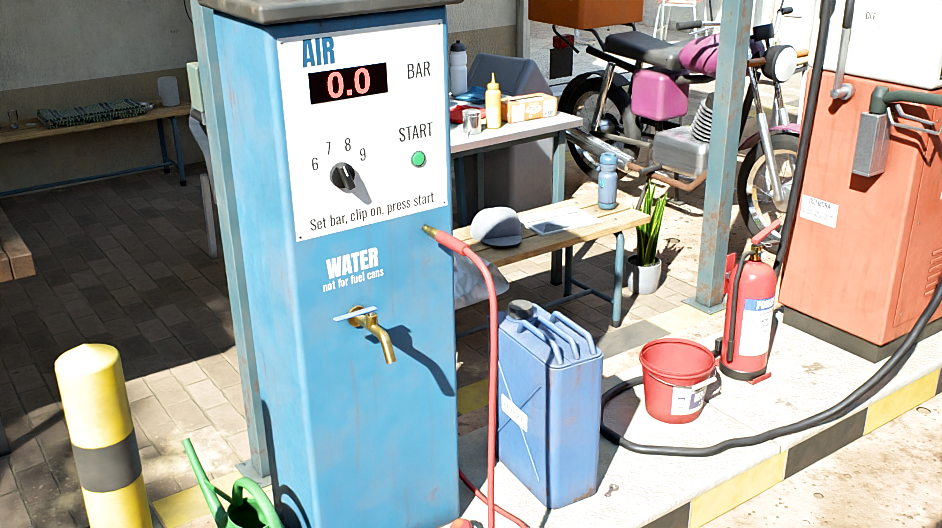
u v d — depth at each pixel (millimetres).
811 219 3132
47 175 5331
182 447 2959
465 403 3174
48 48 5118
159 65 5493
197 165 5760
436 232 1962
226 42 1839
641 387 2973
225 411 3152
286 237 1832
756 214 4362
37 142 5243
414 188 1962
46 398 3246
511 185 4479
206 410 3160
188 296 4002
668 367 2896
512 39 6916
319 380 1982
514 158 4429
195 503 2692
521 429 2443
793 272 3250
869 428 2951
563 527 2353
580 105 5231
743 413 2825
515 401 2447
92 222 4856
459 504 2367
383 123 1866
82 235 4686
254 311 2105
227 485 2769
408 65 1856
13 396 3261
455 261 3126
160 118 5485
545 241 3343
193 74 2379
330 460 2071
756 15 8627
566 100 5327
